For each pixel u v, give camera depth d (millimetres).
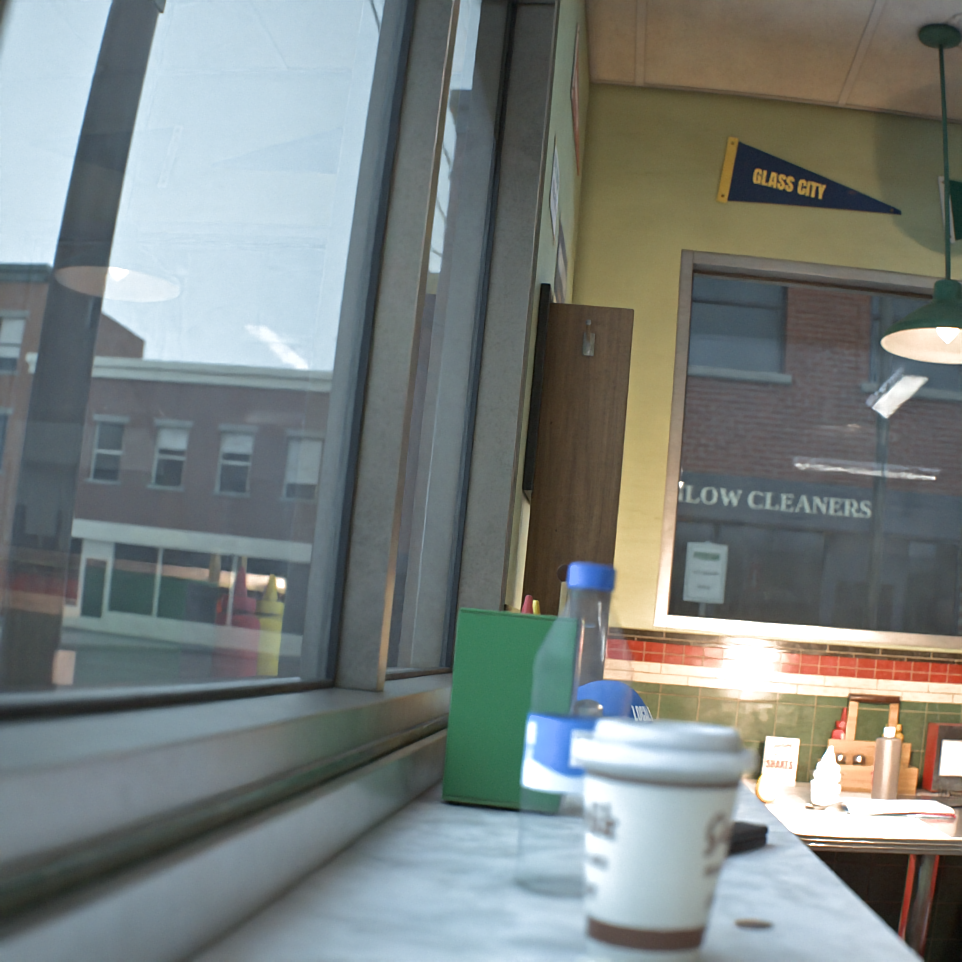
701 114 3570
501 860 887
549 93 2310
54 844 433
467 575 2177
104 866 464
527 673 1168
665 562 3426
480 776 1160
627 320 2406
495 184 2252
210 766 623
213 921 555
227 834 591
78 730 555
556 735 787
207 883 545
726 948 650
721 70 3420
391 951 590
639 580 3422
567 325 2415
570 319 2416
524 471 2351
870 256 3470
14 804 399
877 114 3521
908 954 638
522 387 2244
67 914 389
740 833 999
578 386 2399
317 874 762
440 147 1342
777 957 631
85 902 408
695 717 3359
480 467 2198
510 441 2199
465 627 1179
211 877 551
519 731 1162
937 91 3314
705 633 3387
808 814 2582
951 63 3125
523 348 2217
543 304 2387
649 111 3586
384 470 1273
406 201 1306
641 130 3580
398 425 1277
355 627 1256
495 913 704
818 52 3212
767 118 3550
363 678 1249
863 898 3247
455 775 1162
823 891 835
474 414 2203
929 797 3015
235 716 757
